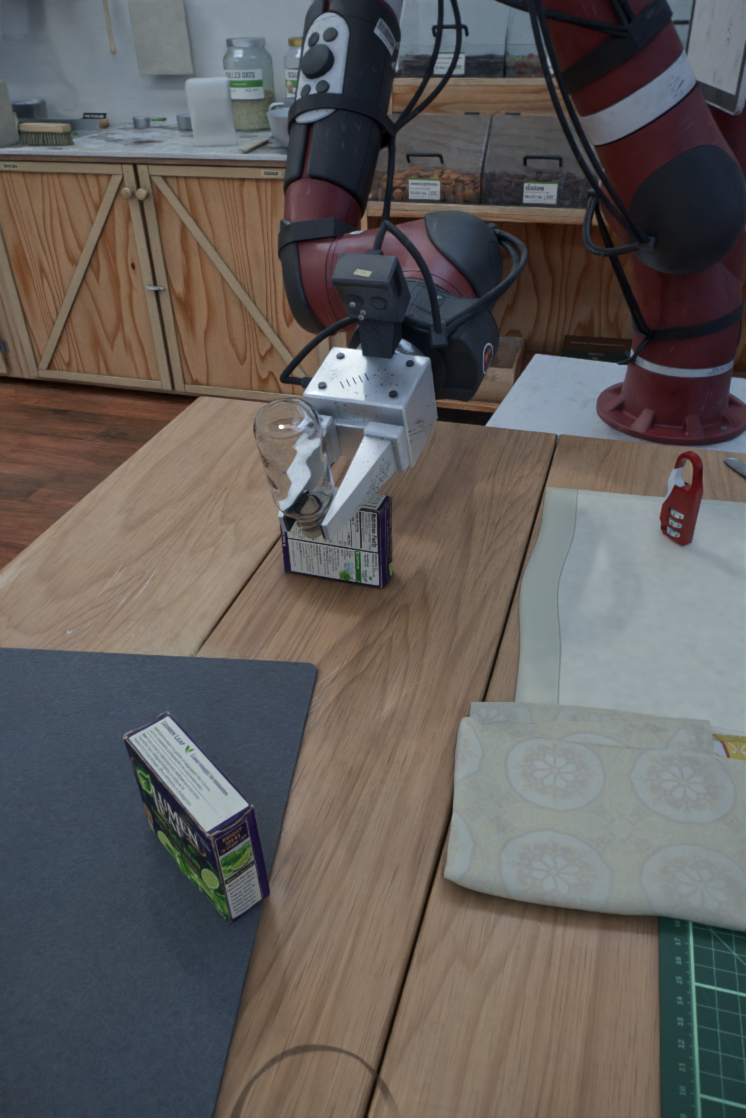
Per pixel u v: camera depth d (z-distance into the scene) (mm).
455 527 739
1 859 466
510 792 487
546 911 434
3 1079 371
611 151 824
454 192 2241
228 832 394
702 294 1060
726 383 1135
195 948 419
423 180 2237
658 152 803
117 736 540
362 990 403
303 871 458
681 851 447
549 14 728
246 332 2644
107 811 491
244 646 614
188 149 2423
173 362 2777
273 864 462
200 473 834
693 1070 367
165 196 2467
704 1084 362
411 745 530
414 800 495
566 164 2341
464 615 637
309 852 467
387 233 701
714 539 710
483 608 643
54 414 2839
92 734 542
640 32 743
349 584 674
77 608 658
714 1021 384
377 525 633
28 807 495
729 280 1063
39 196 2597
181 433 910
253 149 2389
